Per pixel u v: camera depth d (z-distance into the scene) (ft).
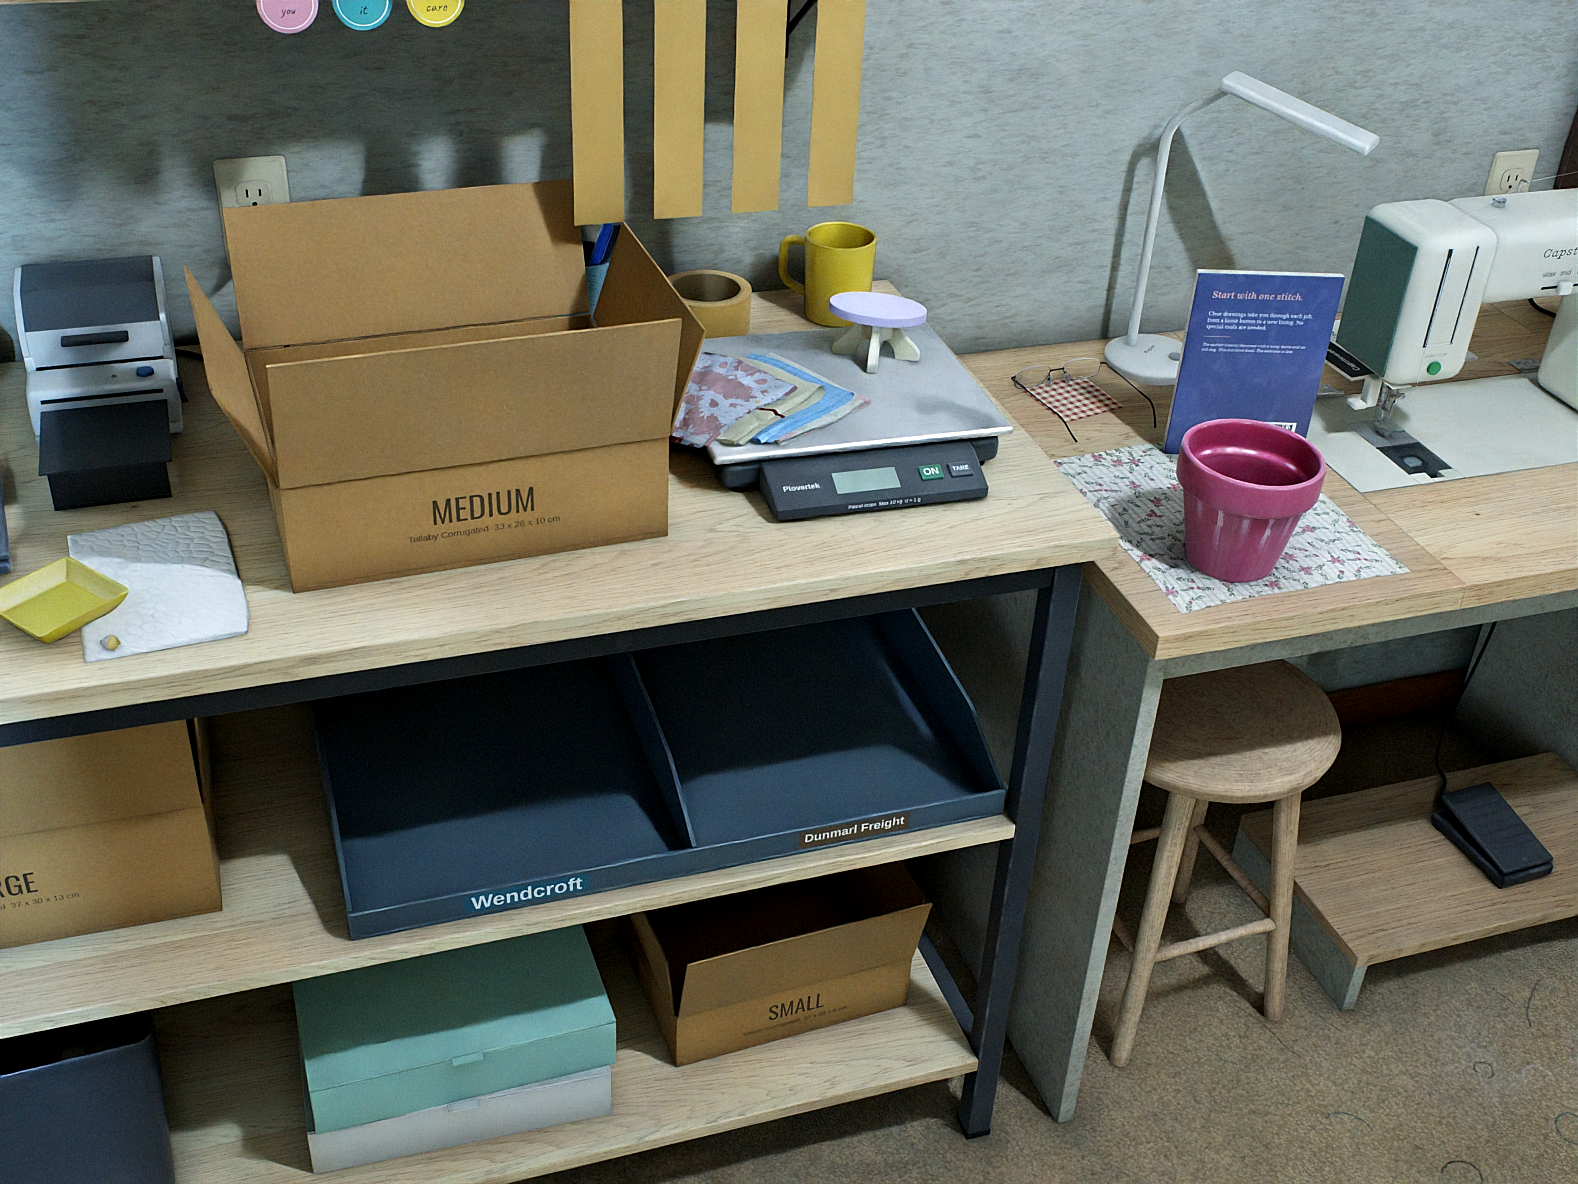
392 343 5.426
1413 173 7.378
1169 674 5.770
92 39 5.432
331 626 4.698
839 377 5.749
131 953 5.268
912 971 6.980
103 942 5.299
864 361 5.857
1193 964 7.728
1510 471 6.519
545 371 4.628
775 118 5.459
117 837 5.160
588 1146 6.197
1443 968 7.783
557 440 4.827
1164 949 7.024
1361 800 8.217
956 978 7.587
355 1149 6.030
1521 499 6.338
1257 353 6.270
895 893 6.765
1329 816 8.109
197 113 5.653
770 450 5.316
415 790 5.927
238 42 5.575
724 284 6.387
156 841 5.211
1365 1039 7.410
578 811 5.879
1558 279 6.350
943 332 7.048
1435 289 6.164
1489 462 6.562
